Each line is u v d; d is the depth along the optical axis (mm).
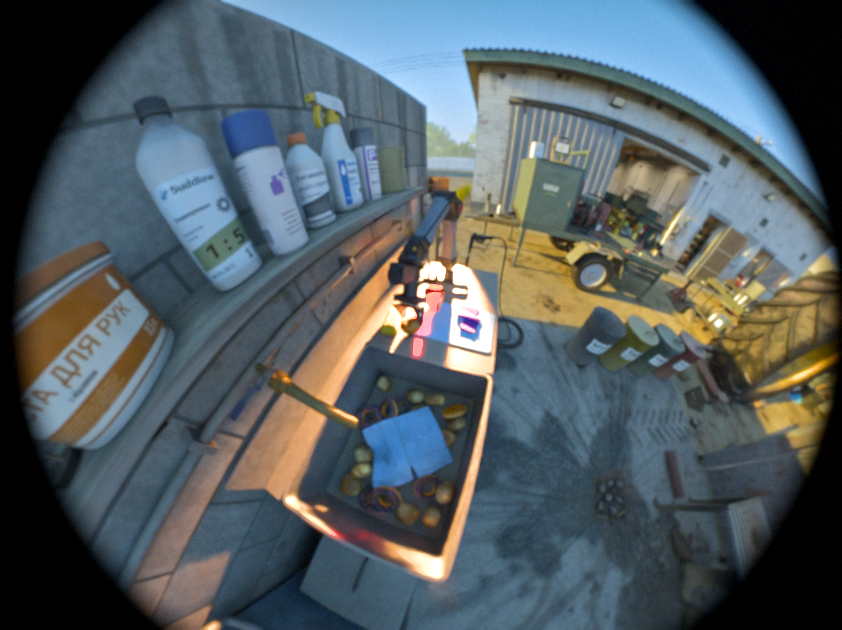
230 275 162
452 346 652
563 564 430
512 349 1609
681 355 919
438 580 185
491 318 739
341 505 413
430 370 649
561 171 1480
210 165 98
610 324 1254
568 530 572
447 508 445
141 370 62
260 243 290
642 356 1170
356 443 610
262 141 122
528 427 1113
